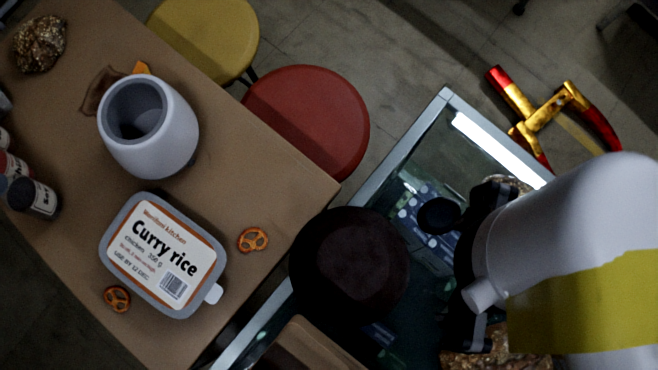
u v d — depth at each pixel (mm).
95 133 718
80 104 728
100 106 587
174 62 755
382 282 639
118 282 665
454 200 709
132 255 630
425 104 1741
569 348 181
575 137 1749
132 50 757
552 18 1883
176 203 699
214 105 740
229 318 664
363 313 644
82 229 680
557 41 1855
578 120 1770
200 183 709
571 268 183
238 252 687
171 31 1077
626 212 176
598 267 173
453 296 384
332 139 1033
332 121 1043
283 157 726
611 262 172
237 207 703
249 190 711
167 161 631
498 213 282
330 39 1785
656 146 1770
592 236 175
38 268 1510
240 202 705
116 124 624
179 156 645
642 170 182
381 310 655
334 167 1018
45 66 729
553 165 1715
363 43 1788
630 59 1866
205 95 743
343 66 1759
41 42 717
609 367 175
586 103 1702
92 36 760
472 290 275
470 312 353
